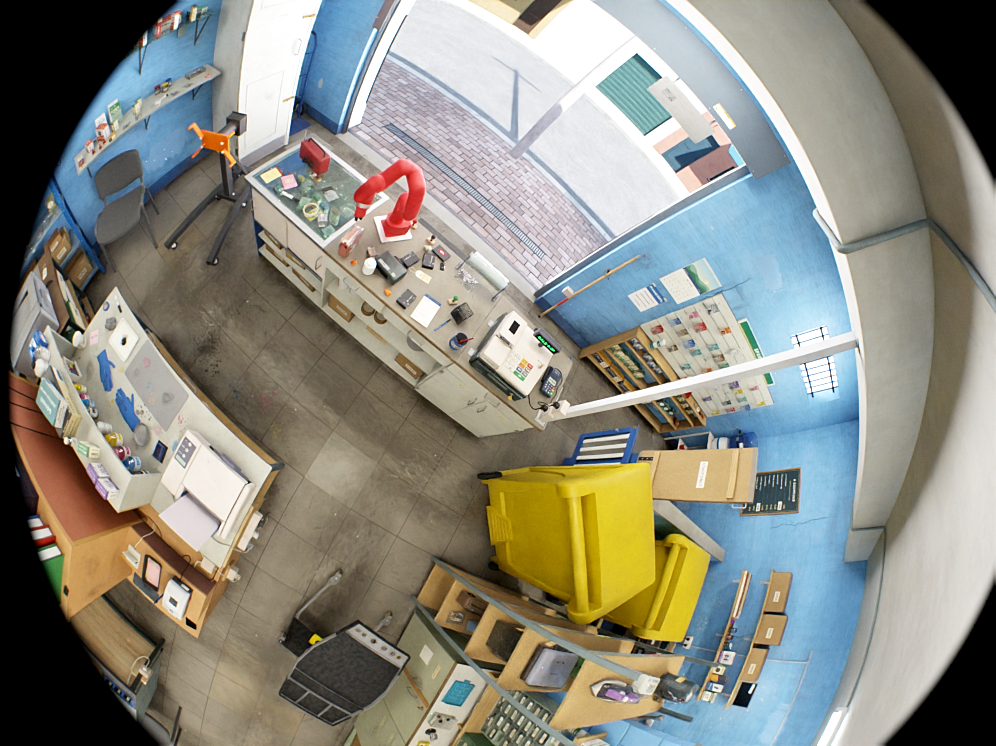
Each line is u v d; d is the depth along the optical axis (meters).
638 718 1.781
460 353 1.699
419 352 2.094
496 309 1.897
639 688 0.886
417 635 1.683
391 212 1.516
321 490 1.852
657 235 2.171
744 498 1.576
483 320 1.827
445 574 2.095
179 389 0.879
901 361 0.444
